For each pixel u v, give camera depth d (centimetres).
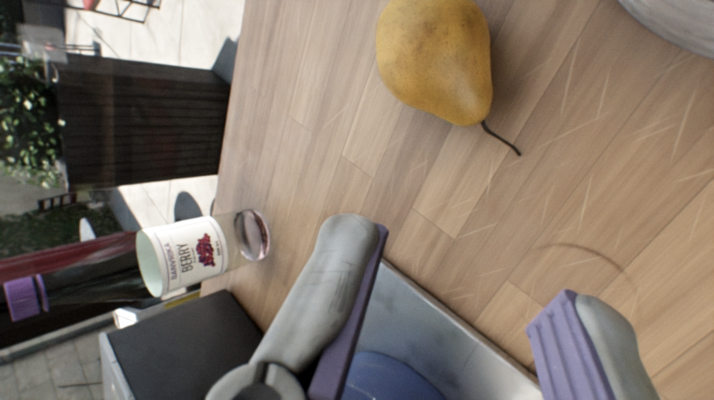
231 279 48.6
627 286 17.7
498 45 19.9
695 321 16.2
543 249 20.1
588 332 5.9
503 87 20.1
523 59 19.2
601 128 17.3
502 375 22.1
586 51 17.2
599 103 17.2
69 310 62.0
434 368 25.7
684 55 15.0
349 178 29.8
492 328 23.1
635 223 17.1
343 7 27.1
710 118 14.7
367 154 28.0
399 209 26.7
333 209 31.8
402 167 25.9
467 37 16.7
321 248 6.0
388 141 26.3
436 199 24.4
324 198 32.4
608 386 5.2
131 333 39.1
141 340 38.7
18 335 57.7
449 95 18.0
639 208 16.9
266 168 38.1
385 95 25.8
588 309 6.2
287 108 33.9
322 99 30.4
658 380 17.5
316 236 34.1
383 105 26.1
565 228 19.2
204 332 41.8
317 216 33.5
